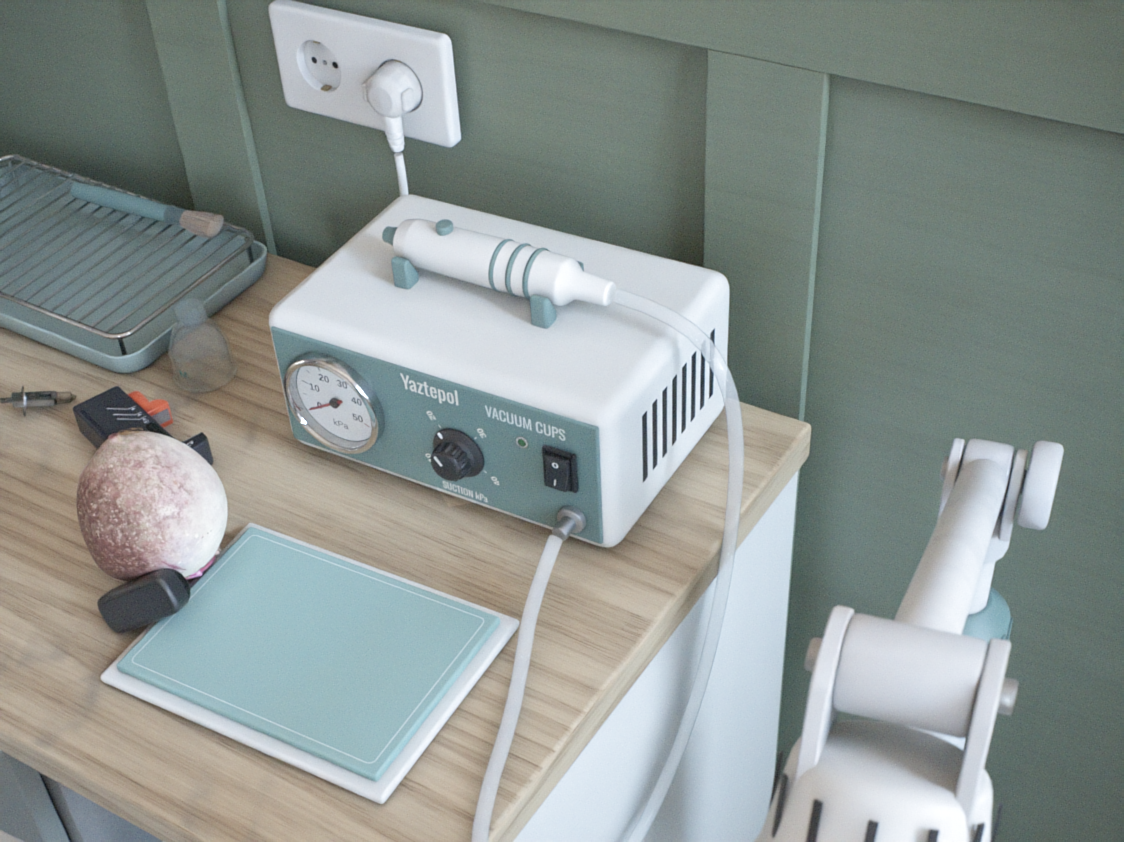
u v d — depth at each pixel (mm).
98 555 940
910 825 462
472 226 1036
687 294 958
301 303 989
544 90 1043
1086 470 987
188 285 1226
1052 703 1130
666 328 935
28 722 913
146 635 935
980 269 940
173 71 1228
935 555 574
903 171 928
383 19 1084
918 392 1024
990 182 901
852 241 980
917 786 467
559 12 985
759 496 1001
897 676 467
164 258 1194
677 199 1037
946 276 957
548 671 905
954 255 944
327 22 1088
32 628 970
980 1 827
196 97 1232
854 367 1041
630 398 900
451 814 837
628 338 931
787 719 1315
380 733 863
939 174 916
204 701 893
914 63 870
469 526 1000
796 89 924
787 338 1046
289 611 938
